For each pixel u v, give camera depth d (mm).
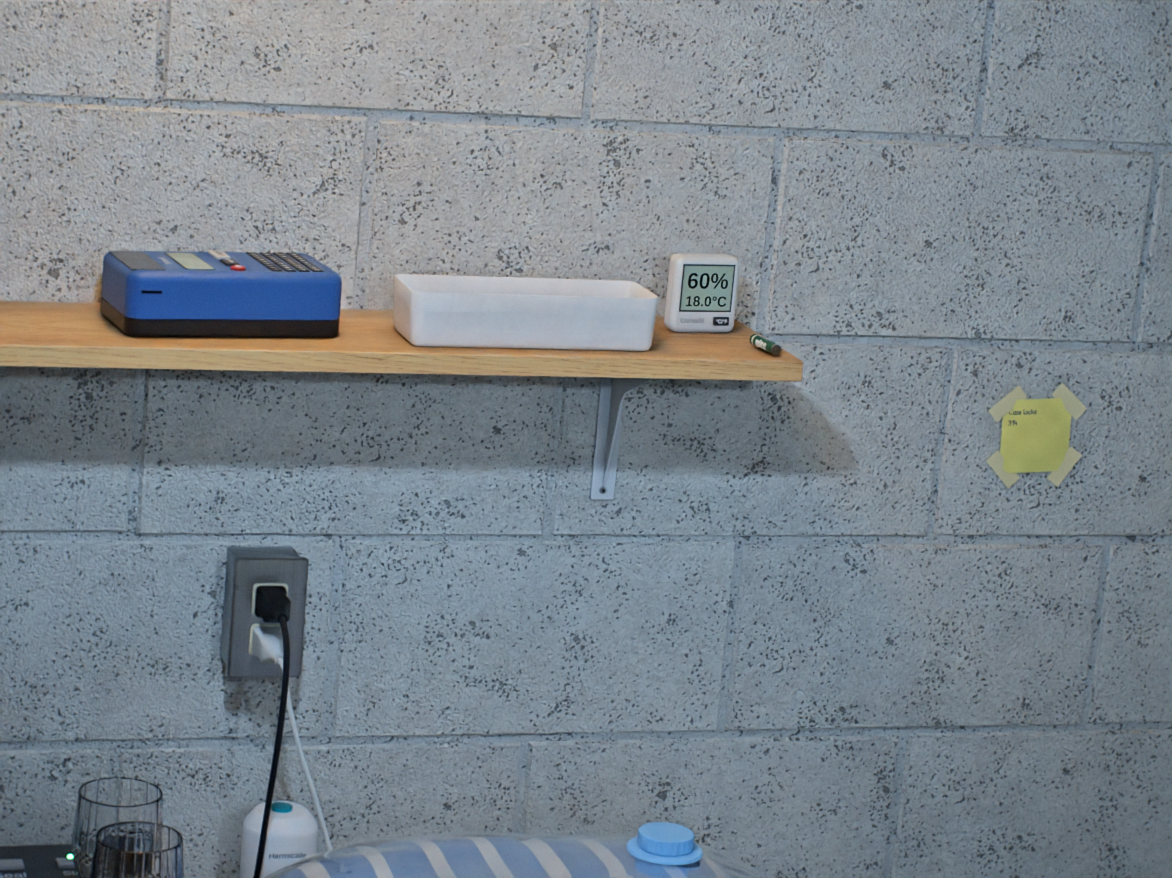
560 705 3130
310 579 3022
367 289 2971
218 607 3002
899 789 3273
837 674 3212
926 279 3134
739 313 3086
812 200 3078
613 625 3126
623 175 3016
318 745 3070
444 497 3040
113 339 2751
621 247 3033
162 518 2962
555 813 3157
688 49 3003
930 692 3249
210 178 2897
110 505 2945
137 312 2756
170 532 2968
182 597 2989
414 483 3028
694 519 3125
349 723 3069
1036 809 3321
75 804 3007
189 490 2964
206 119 2882
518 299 2843
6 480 2910
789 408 3126
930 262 3131
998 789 3302
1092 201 3167
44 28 2821
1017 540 3242
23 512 2922
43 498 2924
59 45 2829
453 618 3074
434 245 2977
